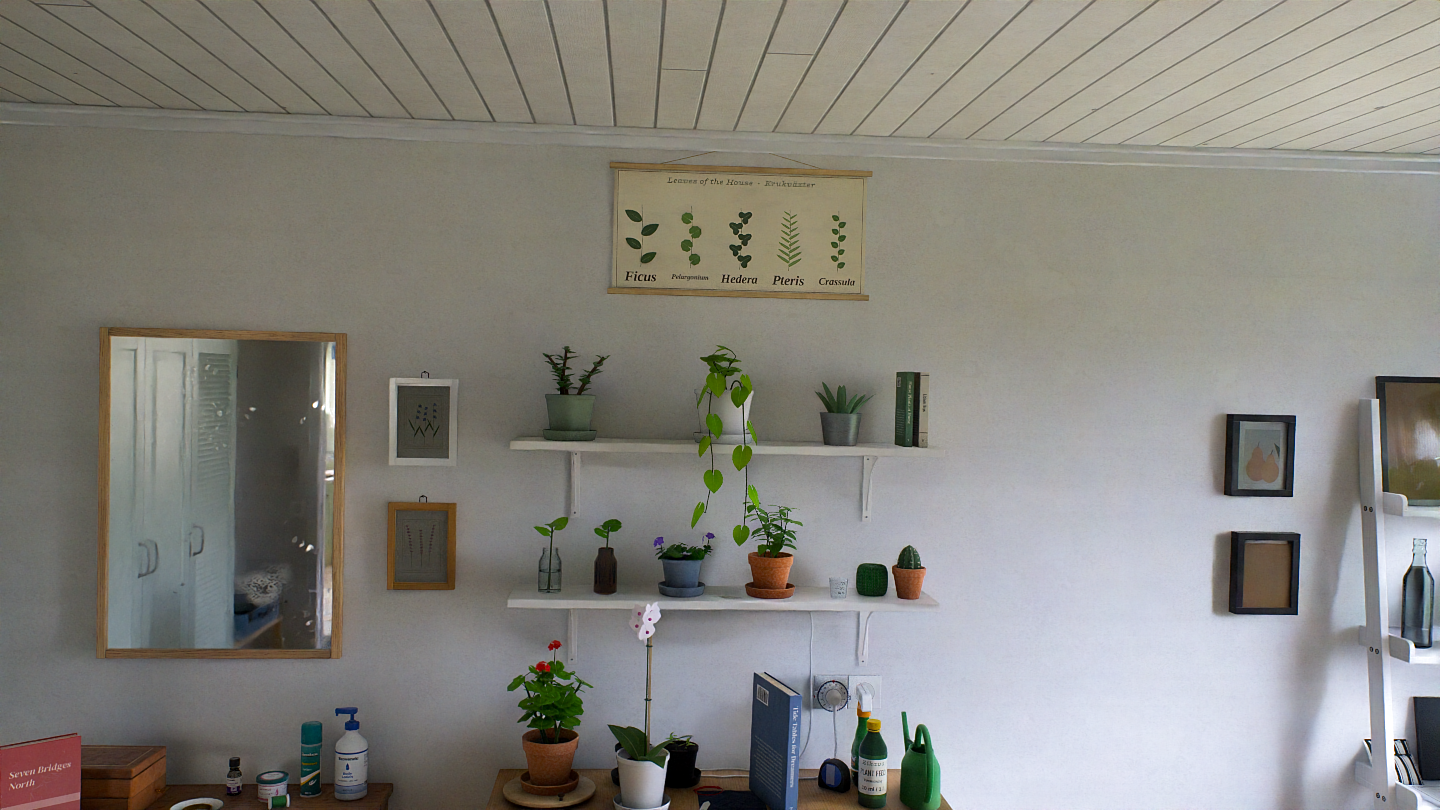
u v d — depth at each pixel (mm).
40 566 2794
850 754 2935
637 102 2570
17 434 2782
